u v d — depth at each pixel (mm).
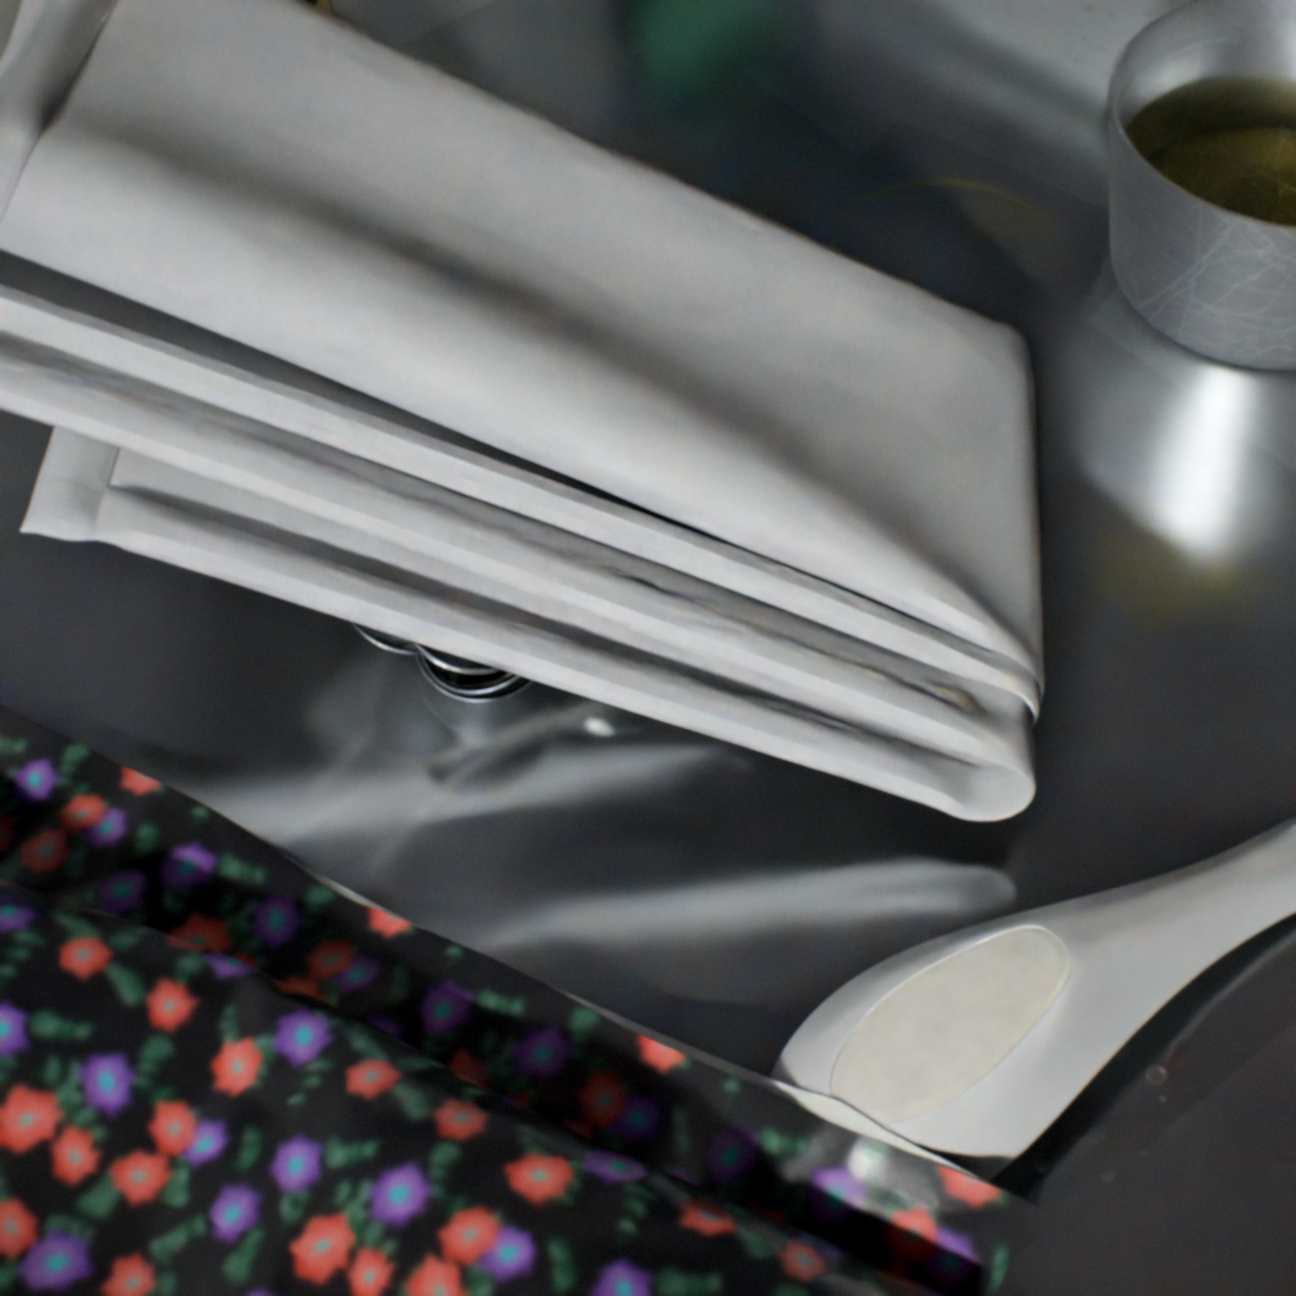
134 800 468
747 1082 415
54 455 422
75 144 419
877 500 468
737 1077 416
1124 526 521
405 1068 410
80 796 471
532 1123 402
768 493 450
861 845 467
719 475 447
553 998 433
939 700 449
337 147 461
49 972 420
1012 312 566
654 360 462
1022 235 584
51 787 473
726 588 455
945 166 602
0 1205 402
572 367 443
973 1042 404
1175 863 463
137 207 419
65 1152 410
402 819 472
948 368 510
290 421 433
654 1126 421
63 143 418
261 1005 423
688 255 490
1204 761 479
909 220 588
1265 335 540
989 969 410
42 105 422
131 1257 402
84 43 440
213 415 432
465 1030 432
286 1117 407
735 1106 414
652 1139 420
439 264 449
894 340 506
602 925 455
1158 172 521
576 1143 399
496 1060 429
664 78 627
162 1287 396
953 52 633
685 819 471
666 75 628
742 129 613
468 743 484
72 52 436
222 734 487
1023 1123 405
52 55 430
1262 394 547
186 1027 424
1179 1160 421
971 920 455
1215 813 470
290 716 489
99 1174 410
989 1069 402
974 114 615
